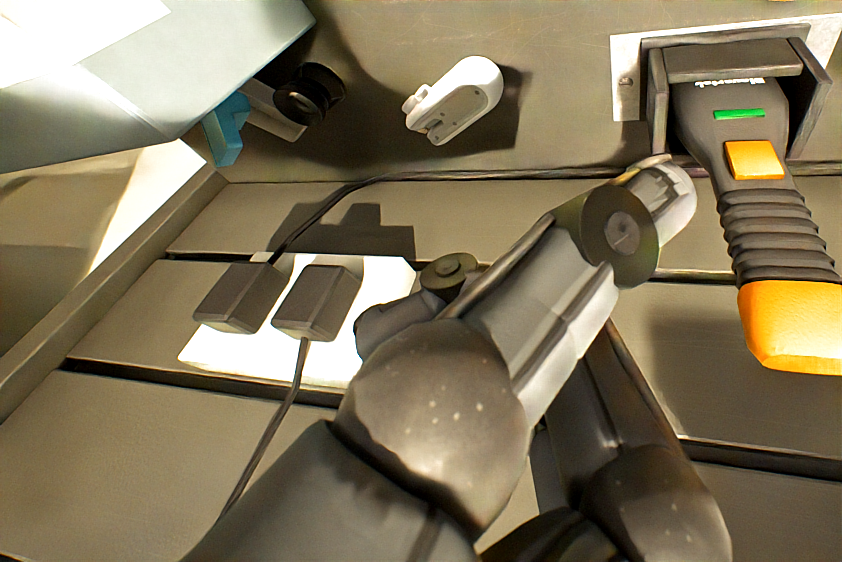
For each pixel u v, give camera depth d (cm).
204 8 20.0
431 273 7.4
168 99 18.0
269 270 27.1
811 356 12.5
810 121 20.7
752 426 20.2
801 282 14.0
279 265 30.3
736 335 23.5
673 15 23.3
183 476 23.3
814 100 19.8
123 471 24.1
